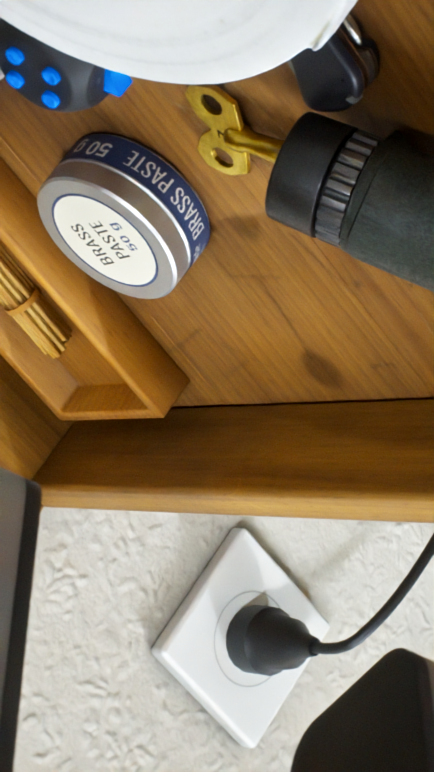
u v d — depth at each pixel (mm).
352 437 664
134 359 730
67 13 402
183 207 627
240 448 711
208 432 738
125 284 659
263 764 930
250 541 913
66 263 710
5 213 692
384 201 515
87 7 396
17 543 149
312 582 956
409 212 513
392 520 633
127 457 767
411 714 167
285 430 699
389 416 659
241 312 682
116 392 773
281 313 666
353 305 634
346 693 179
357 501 636
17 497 153
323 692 958
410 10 499
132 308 728
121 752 871
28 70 553
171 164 629
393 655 174
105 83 561
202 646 891
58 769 847
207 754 906
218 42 380
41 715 842
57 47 417
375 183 516
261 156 578
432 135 536
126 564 877
